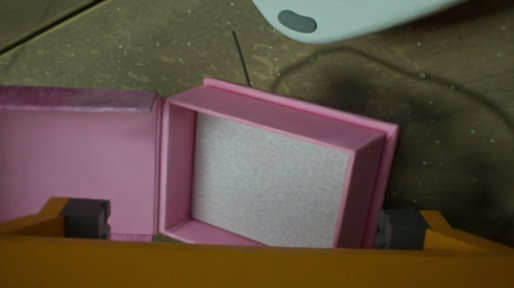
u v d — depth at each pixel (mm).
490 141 201
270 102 231
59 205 184
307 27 180
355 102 218
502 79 193
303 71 224
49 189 242
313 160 225
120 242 144
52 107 207
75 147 235
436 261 141
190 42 243
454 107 203
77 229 179
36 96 216
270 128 212
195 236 251
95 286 124
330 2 175
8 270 128
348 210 212
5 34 290
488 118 199
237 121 217
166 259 136
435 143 210
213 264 135
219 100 230
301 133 209
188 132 243
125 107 209
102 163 238
